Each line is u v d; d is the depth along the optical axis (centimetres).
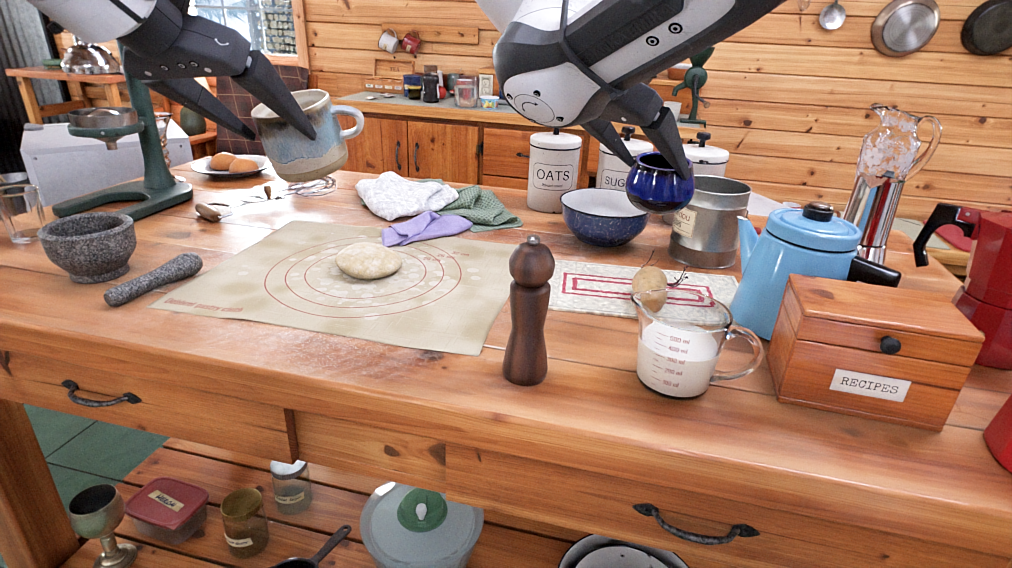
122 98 359.5
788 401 67.0
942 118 259.4
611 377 70.9
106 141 112.9
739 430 62.7
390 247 106.0
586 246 110.4
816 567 65.6
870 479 56.7
